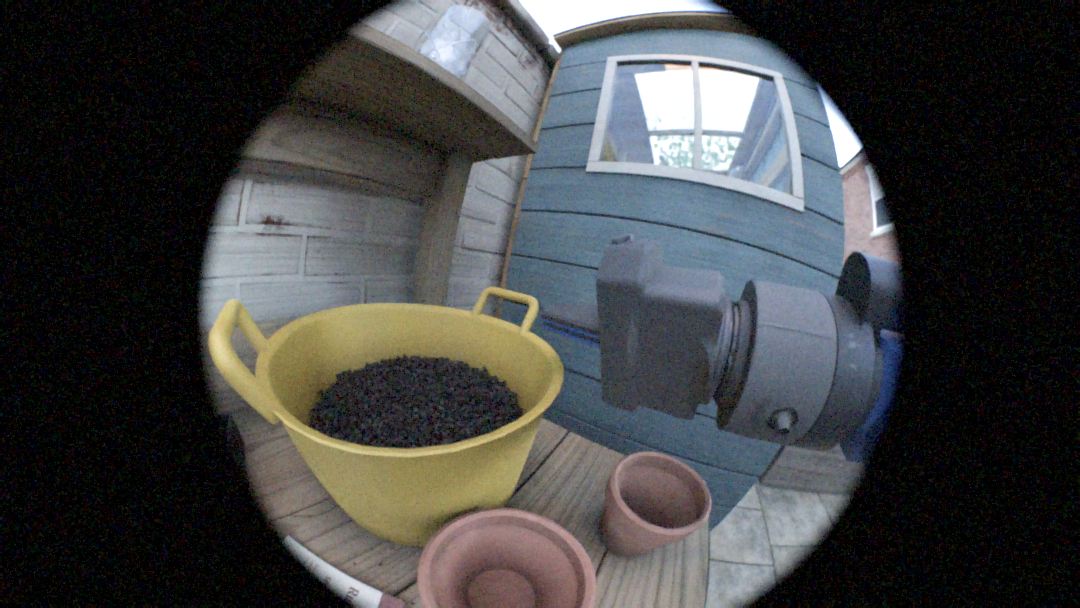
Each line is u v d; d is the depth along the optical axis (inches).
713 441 15.32
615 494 5.41
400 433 5.75
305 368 5.18
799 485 30.71
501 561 4.24
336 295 11.10
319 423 4.49
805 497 26.83
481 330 11.61
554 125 19.69
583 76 17.26
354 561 2.64
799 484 30.78
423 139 10.76
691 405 4.32
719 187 13.64
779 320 2.61
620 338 4.72
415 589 2.76
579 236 19.84
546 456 10.53
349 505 3.09
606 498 5.76
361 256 12.08
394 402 7.58
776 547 17.12
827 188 8.37
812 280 10.64
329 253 9.98
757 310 2.92
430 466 3.20
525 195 22.13
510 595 3.36
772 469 36.63
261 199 4.90
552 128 20.11
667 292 3.88
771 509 28.14
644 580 4.10
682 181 15.07
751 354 2.83
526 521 4.35
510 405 9.02
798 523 20.07
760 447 13.06
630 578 4.26
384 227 12.95
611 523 5.43
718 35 8.52
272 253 6.54
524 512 4.46
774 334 2.59
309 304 9.45
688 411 4.44
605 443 20.24
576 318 6.21
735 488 13.90
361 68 3.52
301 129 4.44
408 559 3.68
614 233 18.35
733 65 9.32
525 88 18.34
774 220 11.81
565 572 3.32
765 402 2.56
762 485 37.26
